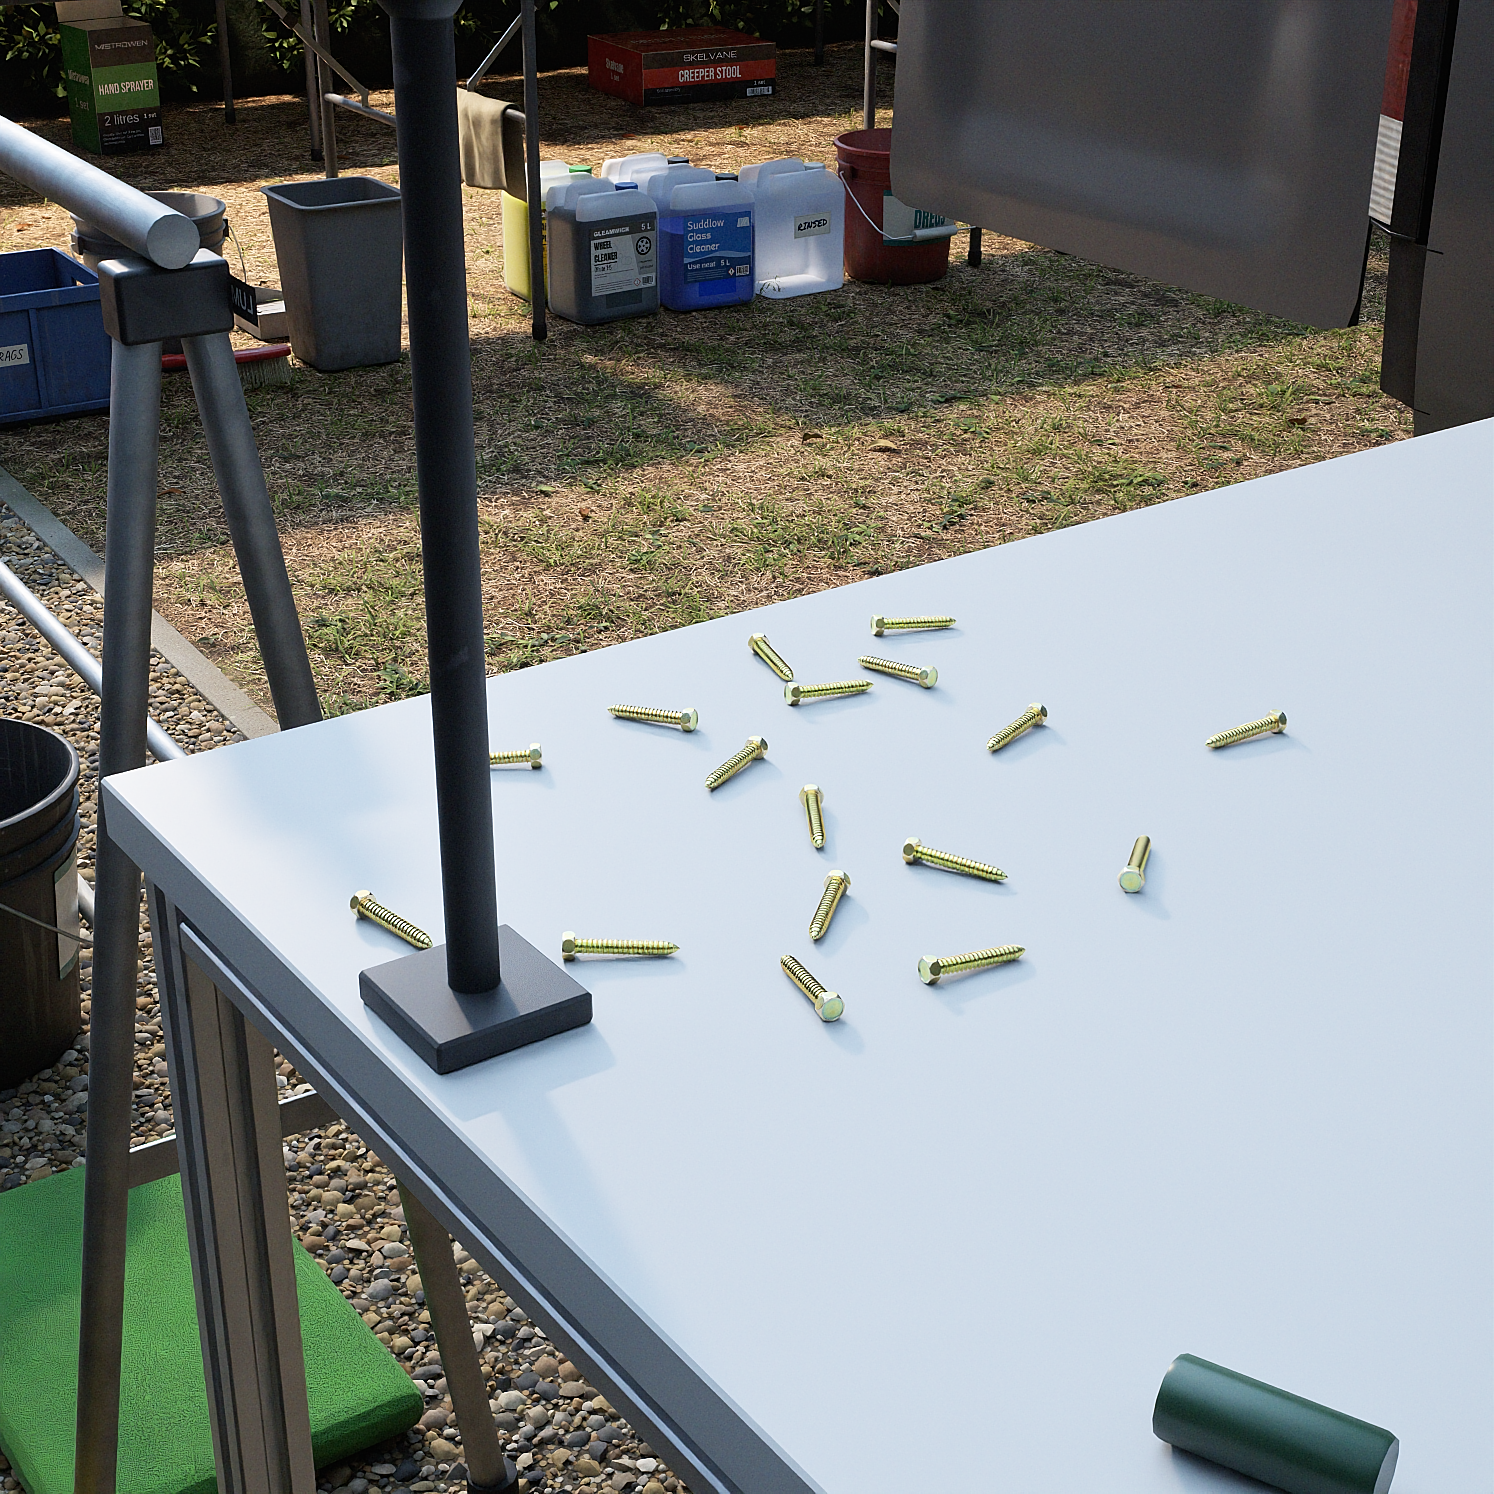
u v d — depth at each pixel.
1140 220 2.629
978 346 4.329
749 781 0.967
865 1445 0.611
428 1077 0.766
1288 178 2.438
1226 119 2.506
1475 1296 0.667
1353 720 1.025
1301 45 2.390
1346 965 0.834
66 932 2.029
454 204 0.680
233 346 4.313
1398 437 3.844
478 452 3.758
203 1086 0.997
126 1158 1.342
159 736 1.644
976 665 1.078
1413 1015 0.804
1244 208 2.504
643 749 0.995
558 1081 0.764
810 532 3.418
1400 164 2.168
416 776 0.970
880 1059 0.777
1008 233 2.818
